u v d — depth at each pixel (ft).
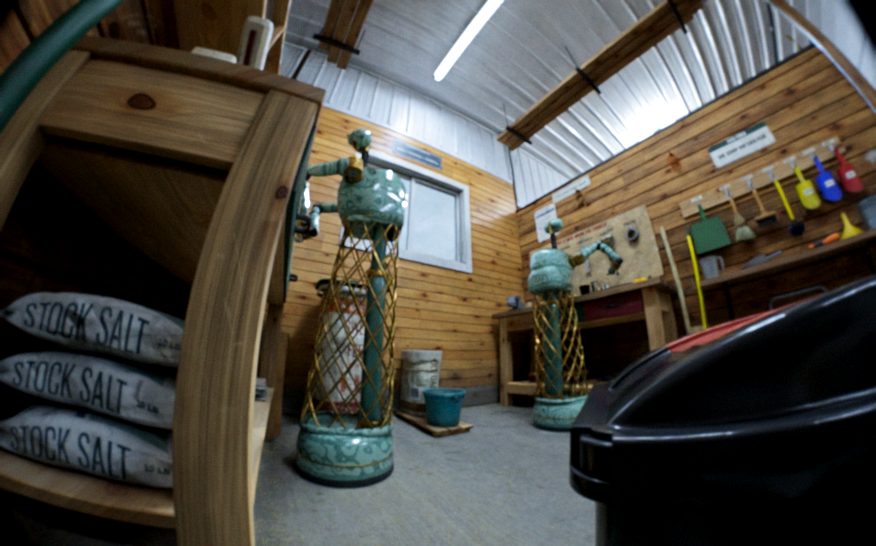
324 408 4.471
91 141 0.617
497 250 9.911
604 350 6.777
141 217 1.200
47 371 0.482
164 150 0.777
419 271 7.906
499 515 1.924
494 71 9.003
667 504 0.251
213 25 1.407
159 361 0.813
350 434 2.706
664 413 0.350
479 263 9.238
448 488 2.525
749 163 3.820
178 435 0.569
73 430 0.468
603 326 6.976
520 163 12.677
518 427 5.020
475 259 9.221
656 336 4.301
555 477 2.584
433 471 2.999
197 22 1.337
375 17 7.056
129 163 0.752
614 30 6.541
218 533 0.516
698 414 0.311
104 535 0.644
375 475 2.584
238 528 0.557
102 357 0.684
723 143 4.362
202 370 0.674
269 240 0.906
